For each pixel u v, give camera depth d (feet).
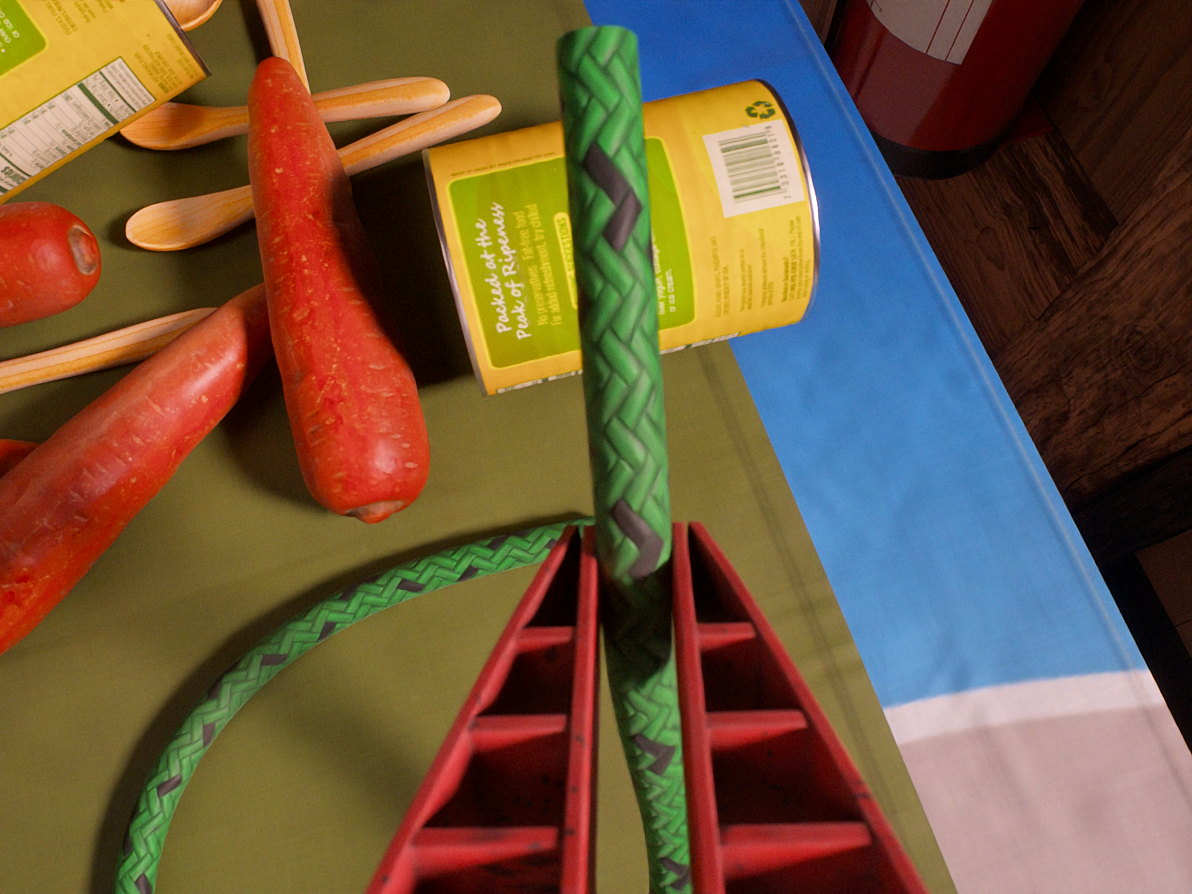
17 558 0.837
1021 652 0.906
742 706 0.415
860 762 0.873
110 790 0.879
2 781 0.883
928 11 1.824
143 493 0.912
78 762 0.888
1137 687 0.891
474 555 0.913
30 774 0.885
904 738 0.881
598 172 0.390
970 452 0.978
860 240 1.069
